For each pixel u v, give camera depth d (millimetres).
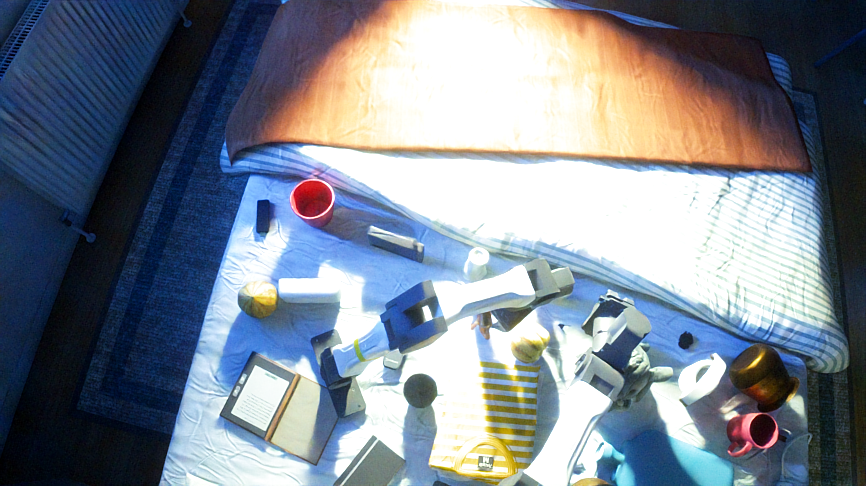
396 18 1467
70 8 1459
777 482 1120
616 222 1286
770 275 1255
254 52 2166
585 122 1377
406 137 1326
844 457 1689
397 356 1187
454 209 1269
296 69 1386
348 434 1135
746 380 1129
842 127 2236
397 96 1370
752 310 1217
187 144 1987
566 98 1402
